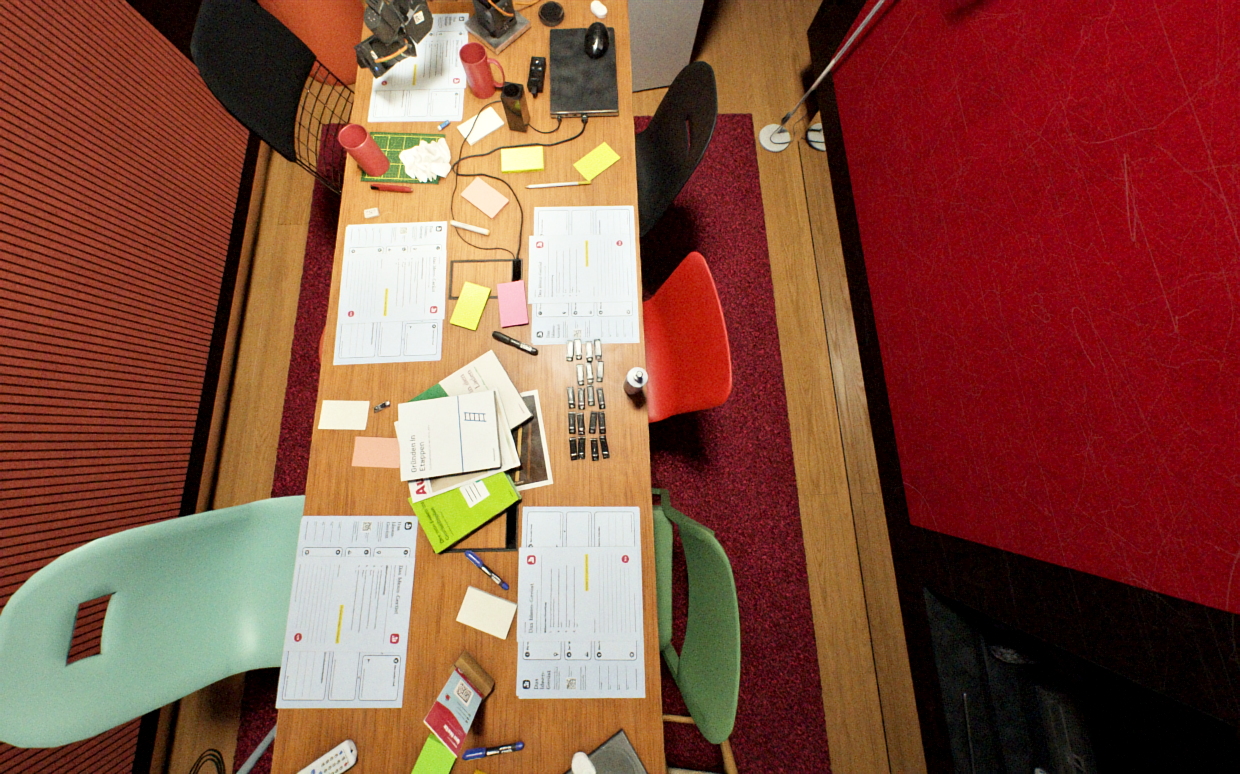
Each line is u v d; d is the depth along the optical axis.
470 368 0.851
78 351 1.091
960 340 0.961
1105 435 0.690
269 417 1.613
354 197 0.969
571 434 0.848
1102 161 0.686
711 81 0.937
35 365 1.007
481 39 1.050
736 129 1.856
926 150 1.046
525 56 1.052
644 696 0.747
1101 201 0.688
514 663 0.760
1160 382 0.621
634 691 0.748
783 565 1.469
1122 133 0.659
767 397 1.597
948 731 1.026
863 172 1.291
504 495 0.795
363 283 0.920
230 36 0.962
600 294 0.910
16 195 0.980
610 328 0.895
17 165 0.983
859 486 1.474
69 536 1.067
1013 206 0.833
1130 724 0.953
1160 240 0.618
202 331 1.436
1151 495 0.634
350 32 1.778
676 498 1.519
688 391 0.983
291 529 1.091
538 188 0.970
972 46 0.914
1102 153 0.686
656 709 0.742
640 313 0.902
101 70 1.160
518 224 0.951
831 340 1.629
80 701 0.743
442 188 0.972
